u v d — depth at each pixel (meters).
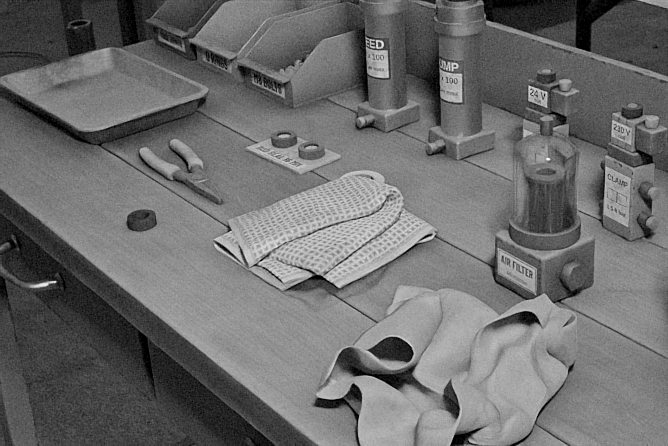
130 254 1.204
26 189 1.359
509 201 1.253
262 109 1.528
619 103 1.313
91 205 1.311
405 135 1.424
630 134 1.119
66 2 3.936
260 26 1.606
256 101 1.554
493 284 1.106
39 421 2.462
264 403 0.970
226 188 1.327
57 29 4.815
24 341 2.740
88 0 5.151
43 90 1.637
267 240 1.149
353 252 1.140
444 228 1.210
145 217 1.267
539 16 4.561
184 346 1.069
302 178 1.337
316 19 1.631
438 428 0.870
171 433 2.396
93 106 1.572
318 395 0.935
